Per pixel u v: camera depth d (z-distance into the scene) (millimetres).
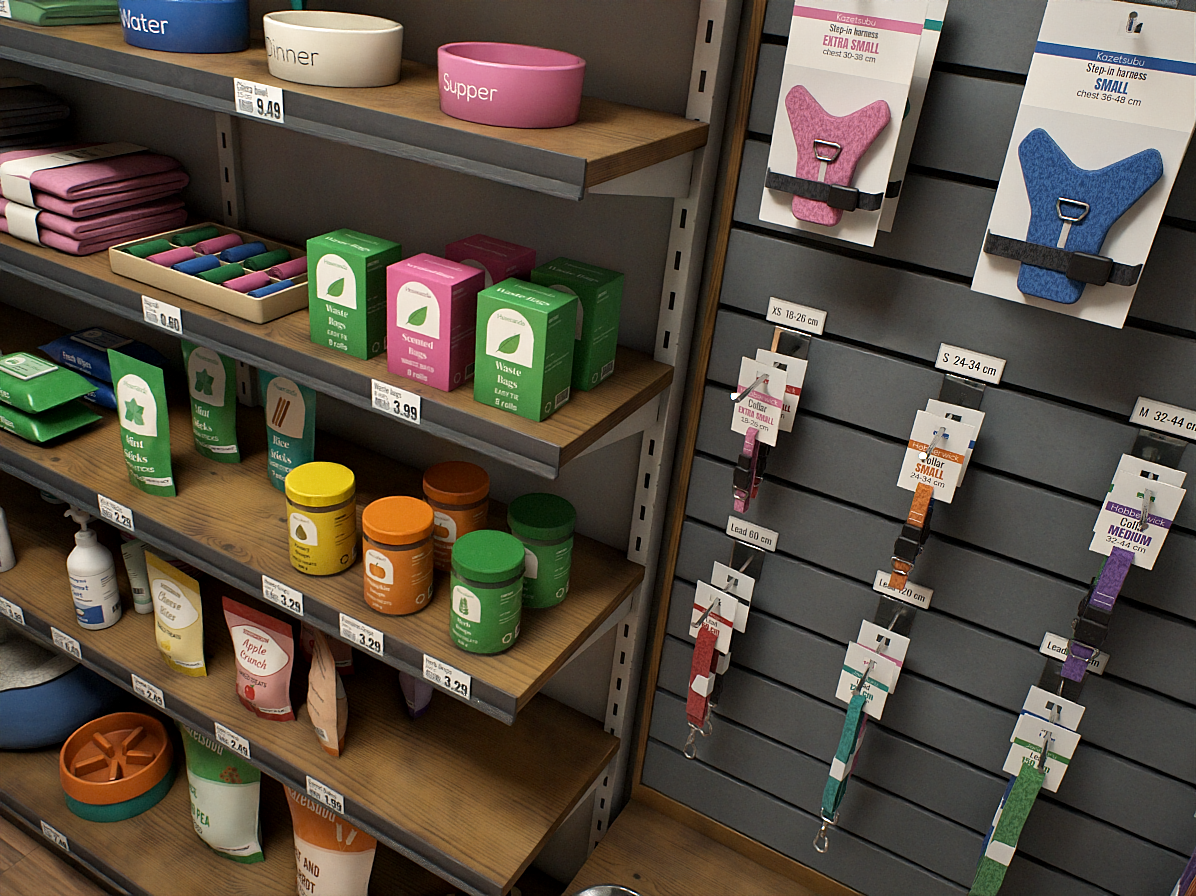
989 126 990
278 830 1814
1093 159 864
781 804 1463
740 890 1487
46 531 1859
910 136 997
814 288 1142
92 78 1157
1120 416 1042
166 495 1423
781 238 1148
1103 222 867
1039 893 1300
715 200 1196
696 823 1565
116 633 1638
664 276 1201
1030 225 901
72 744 1843
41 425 1494
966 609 1199
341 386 1156
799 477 1243
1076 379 1039
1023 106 879
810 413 1215
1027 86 871
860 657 1190
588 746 1519
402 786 1420
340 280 1143
